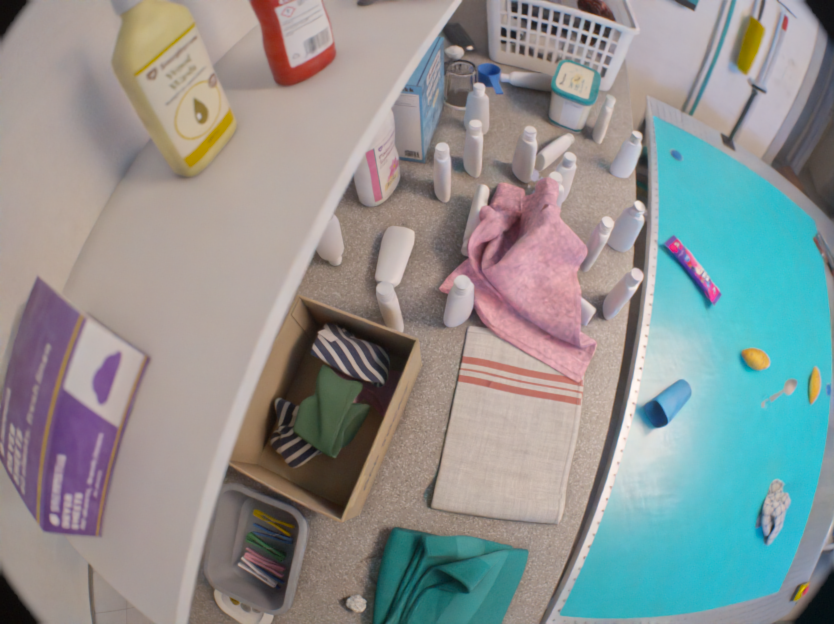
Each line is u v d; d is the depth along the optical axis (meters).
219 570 0.513
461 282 0.601
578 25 0.884
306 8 0.275
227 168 0.306
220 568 0.518
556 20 0.869
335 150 0.304
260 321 0.253
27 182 0.192
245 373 0.240
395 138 0.807
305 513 0.607
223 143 0.311
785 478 0.616
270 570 0.543
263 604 0.475
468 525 0.593
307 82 0.343
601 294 0.732
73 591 0.231
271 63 0.314
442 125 0.905
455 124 0.905
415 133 0.780
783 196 0.959
